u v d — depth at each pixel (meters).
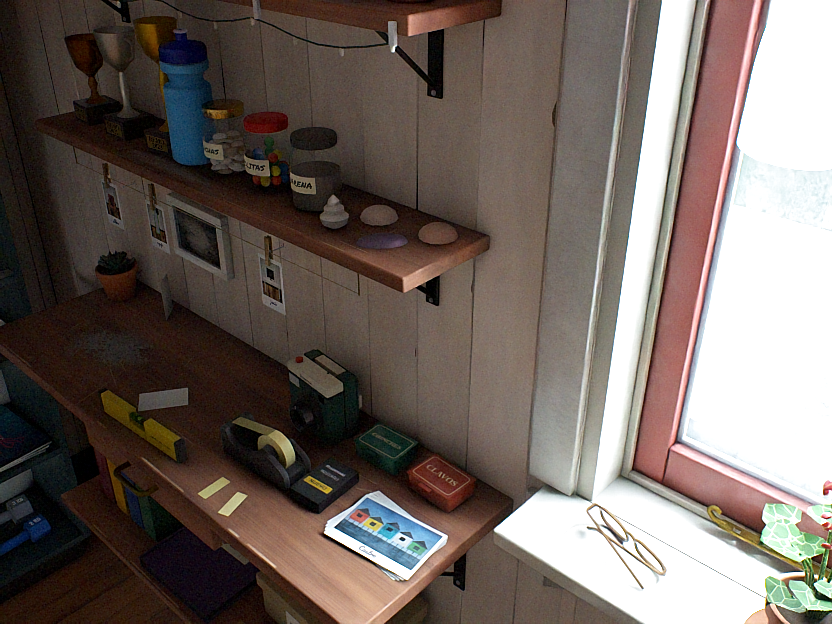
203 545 1.733
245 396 1.494
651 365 1.101
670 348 1.071
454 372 1.249
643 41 0.850
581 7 0.868
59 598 2.198
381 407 1.415
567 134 0.938
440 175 1.119
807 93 0.733
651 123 0.893
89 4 1.595
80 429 2.523
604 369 1.046
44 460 2.097
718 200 0.957
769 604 0.883
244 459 1.316
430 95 1.071
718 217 0.975
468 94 1.034
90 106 1.507
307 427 1.338
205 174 1.297
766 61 0.766
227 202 1.197
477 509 1.240
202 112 1.254
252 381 1.536
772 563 1.049
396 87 1.115
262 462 1.283
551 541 1.083
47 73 1.832
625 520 1.116
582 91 0.904
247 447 1.334
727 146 0.922
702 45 0.894
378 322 1.333
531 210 1.033
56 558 2.266
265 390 1.510
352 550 1.169
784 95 0.748
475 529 1.204
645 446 1.159
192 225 1.600
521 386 1.161
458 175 1.096
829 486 0.828
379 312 1.322
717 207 0.962
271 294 1.240
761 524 1.074
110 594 2.209
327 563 1.148
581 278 0.999
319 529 1.205
